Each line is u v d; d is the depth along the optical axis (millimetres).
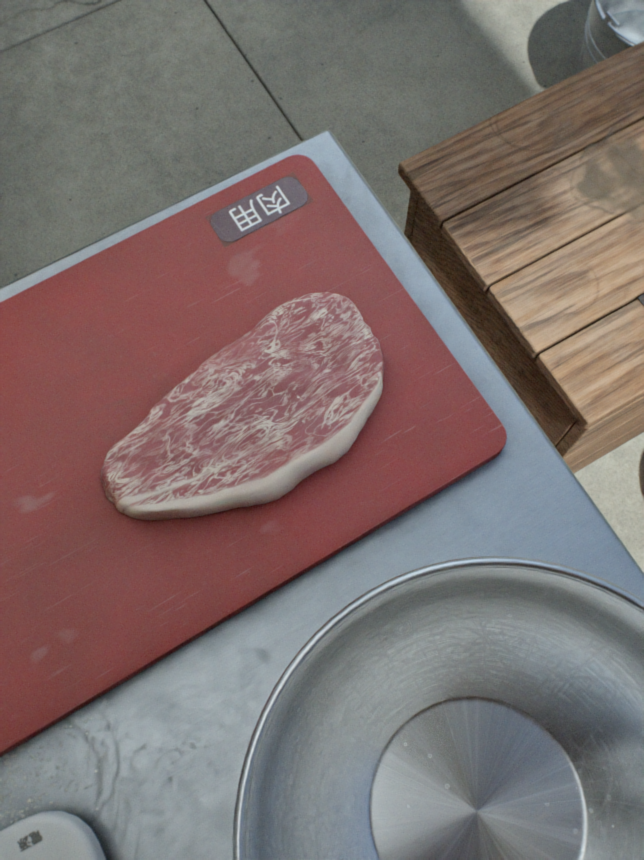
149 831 388
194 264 473
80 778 396
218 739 401
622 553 429
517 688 398
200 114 1560
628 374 927
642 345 939
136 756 399
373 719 391
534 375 992
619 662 372
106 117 1559
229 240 477
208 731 402
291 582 425
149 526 423
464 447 436
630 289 962
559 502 438
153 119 1557
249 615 420
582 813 386
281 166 494
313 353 431
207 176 1514
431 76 1585
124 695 408
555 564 338
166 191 1504
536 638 387
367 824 384
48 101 1572
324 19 1632
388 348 455
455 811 386
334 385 425
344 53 1605
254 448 417
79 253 489
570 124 1038
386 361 452
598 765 385
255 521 424
